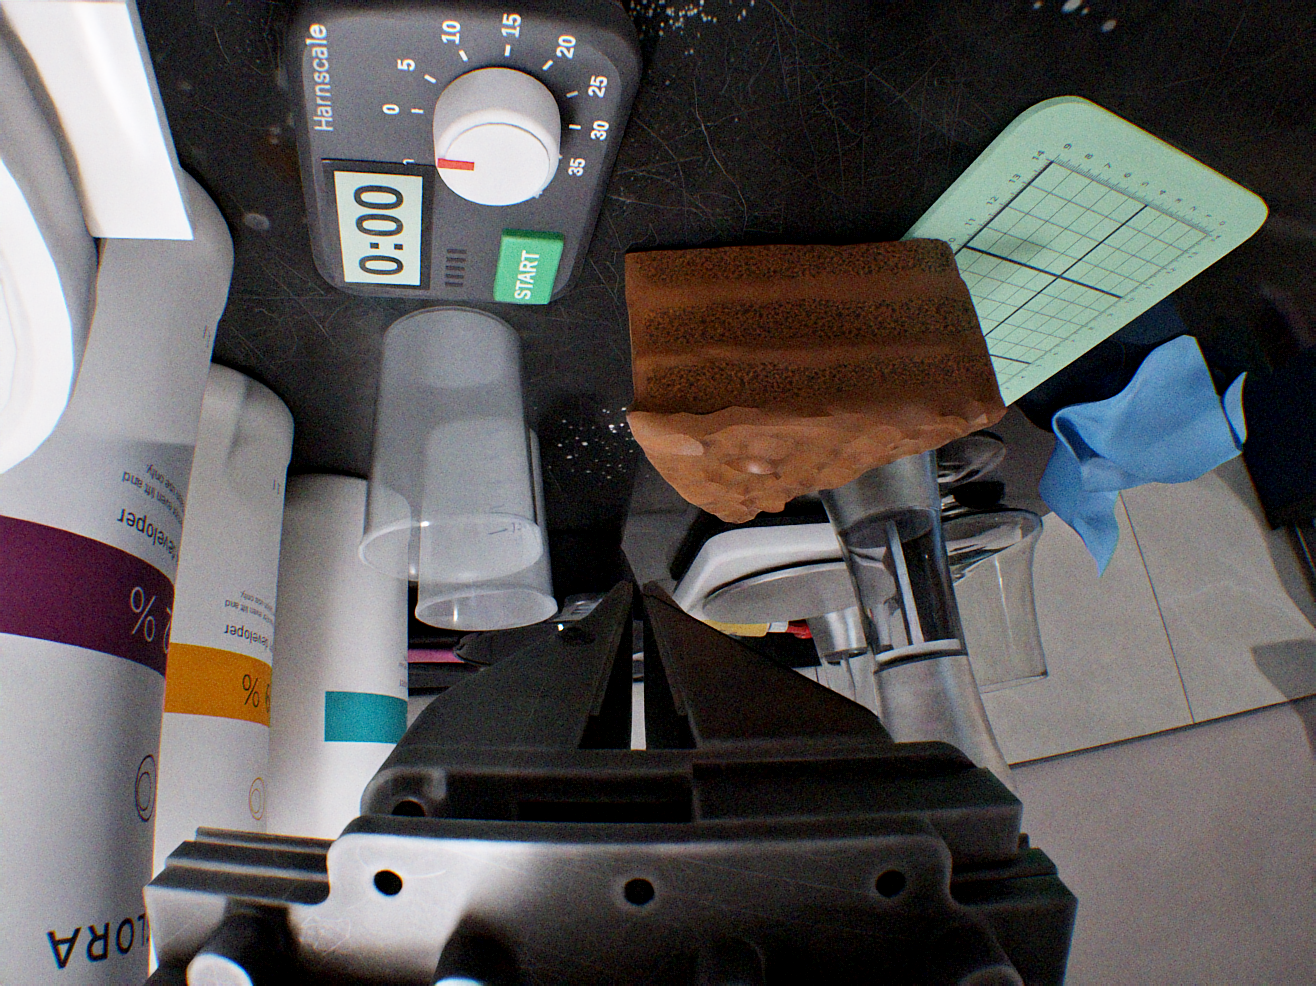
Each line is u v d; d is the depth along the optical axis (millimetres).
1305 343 313
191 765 197
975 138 191
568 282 203
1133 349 306
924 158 197
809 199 210
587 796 65
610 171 169
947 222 217
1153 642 983
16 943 96
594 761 67
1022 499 480
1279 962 815
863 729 73
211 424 239
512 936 54
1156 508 1090
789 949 54
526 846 53
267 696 239
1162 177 201
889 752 67
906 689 273
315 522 326
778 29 157
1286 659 1014
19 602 113
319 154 152
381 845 54
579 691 85
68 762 113
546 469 361
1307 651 1028
